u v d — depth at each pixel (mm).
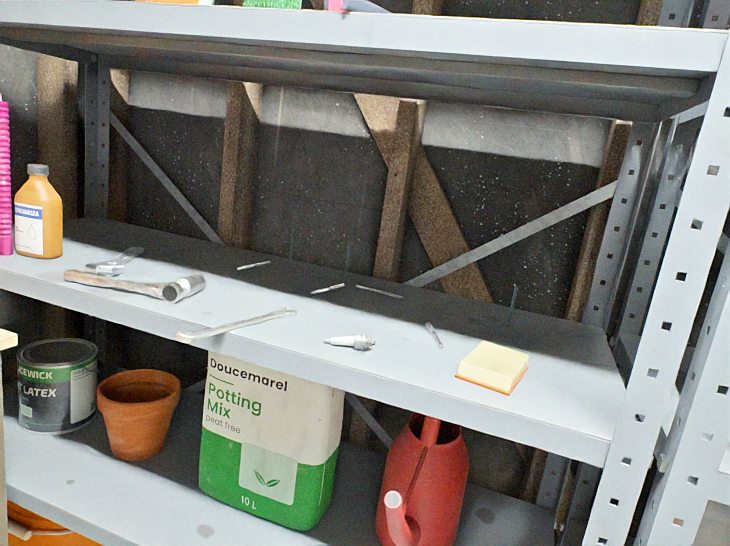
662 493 521
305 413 825
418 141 1087
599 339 863
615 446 526
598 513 545
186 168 1336
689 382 514
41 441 1027
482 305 974
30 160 1290
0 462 830
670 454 522
